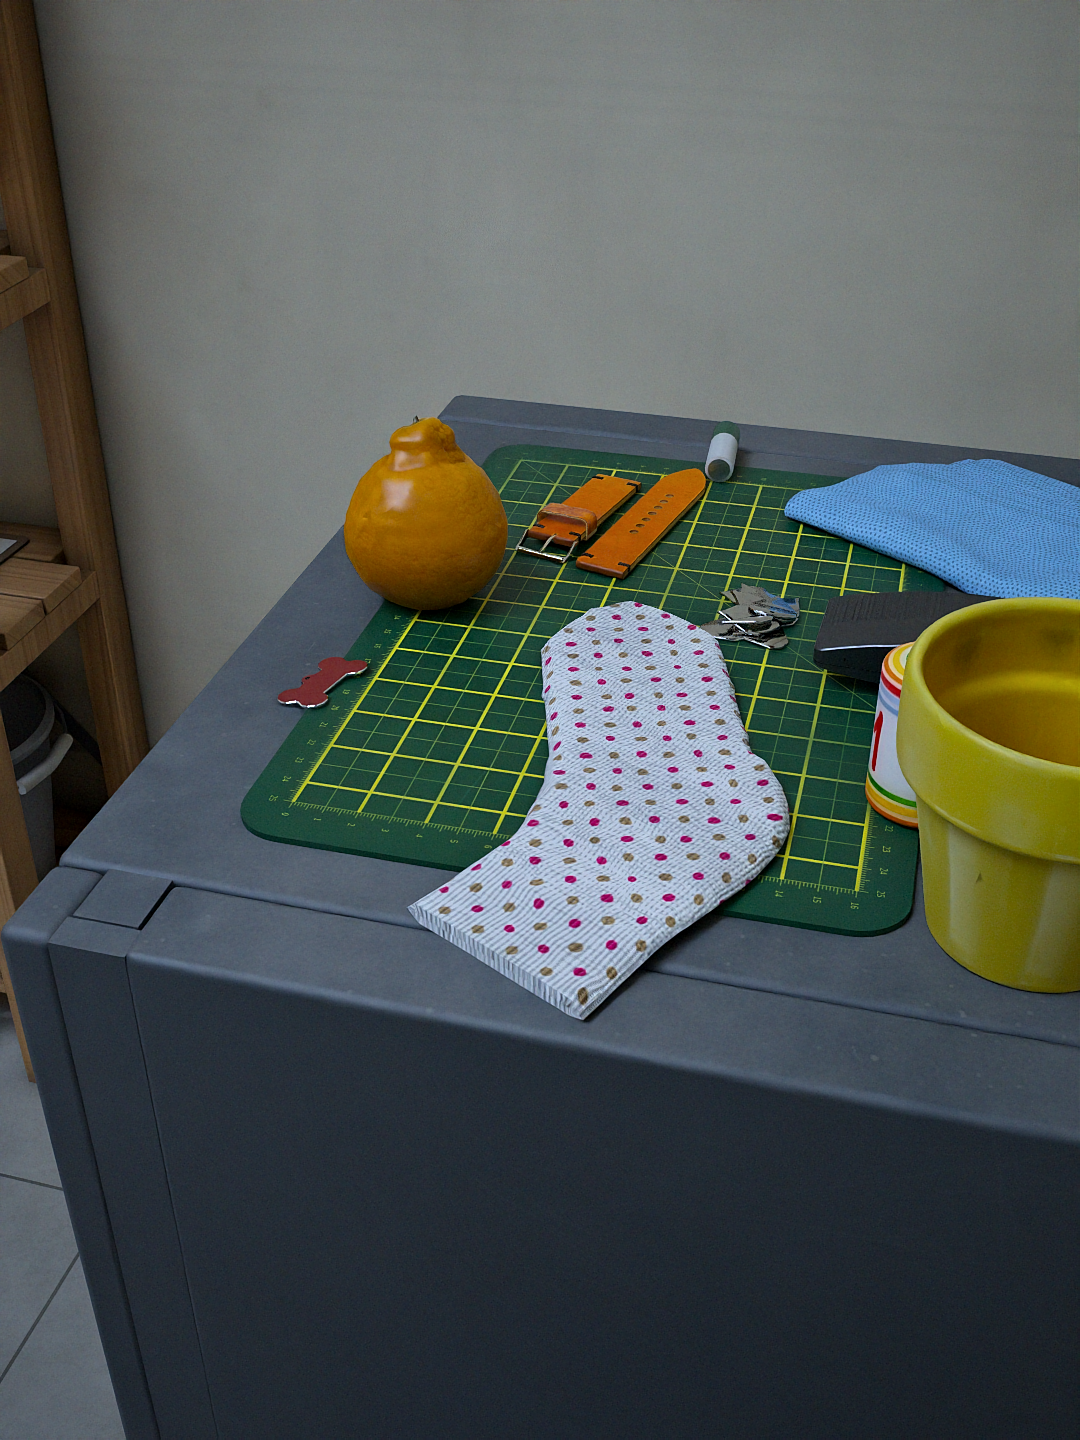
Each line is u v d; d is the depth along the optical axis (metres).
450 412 0.895
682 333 1.315
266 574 1.556
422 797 0.577
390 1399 0.604
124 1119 0.554
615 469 0.822
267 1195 0.555
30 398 1.519
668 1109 0.480
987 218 1.202
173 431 1.496
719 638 0.672
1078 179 1.170
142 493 1.543
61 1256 1.444
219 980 0.503
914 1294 0.495
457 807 0.572
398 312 1.371
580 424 0.880
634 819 0.551
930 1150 0.460
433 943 0.513
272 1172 0.547
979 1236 0.474
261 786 0.583
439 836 0.557
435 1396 0.594
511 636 0.676
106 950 0.512
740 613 0.680
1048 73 1.138
